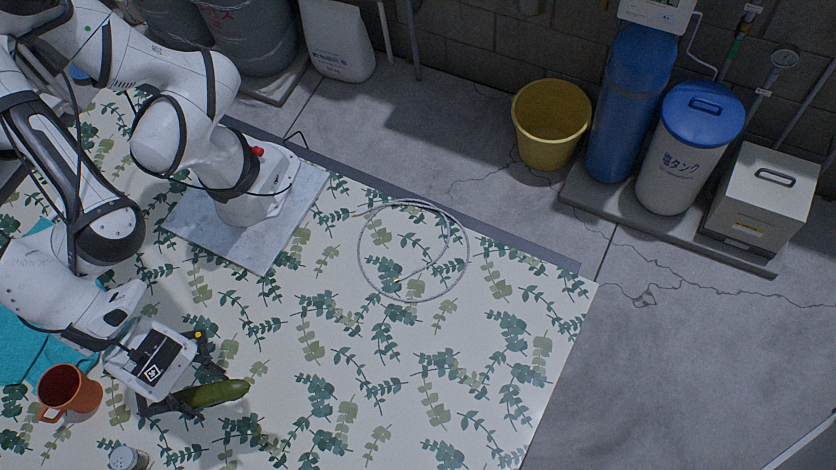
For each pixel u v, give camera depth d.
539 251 1.428
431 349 1.351
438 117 2.582
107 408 1.351
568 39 2.216
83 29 1.073
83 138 1.654
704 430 2.009
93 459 1.309
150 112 1.164
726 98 1.899
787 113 2.067
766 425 2.001
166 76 1.162
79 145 0.886
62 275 0.916
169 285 1.460
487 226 1.464
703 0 1.854
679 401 2.051
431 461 1.257
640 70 1.786
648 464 1.980
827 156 2.041
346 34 2.445
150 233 1.521
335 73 2.642
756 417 2.013
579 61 2.282
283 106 2.665
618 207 2.298
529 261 1.417
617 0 1.991
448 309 1.385
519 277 1.403
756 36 1.879
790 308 2.149
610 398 2.071
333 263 1.451
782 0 1.747
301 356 1.366
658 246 2.278
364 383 1.331
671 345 2.128
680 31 1.615
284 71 2.685
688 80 2.134
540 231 2.337
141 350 0.924
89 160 0.924
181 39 2.599
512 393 1.299
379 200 1.510
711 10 1.870
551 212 2.366
